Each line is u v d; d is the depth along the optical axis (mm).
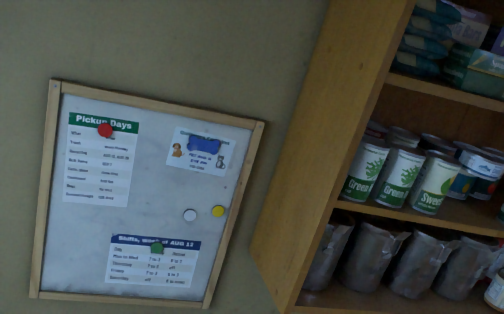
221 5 984
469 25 1045
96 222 1148
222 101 1083
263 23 1020
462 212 1138
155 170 1117
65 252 1169
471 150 1062
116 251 1199
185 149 1107
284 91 1104
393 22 811
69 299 1230
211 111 1073
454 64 933
